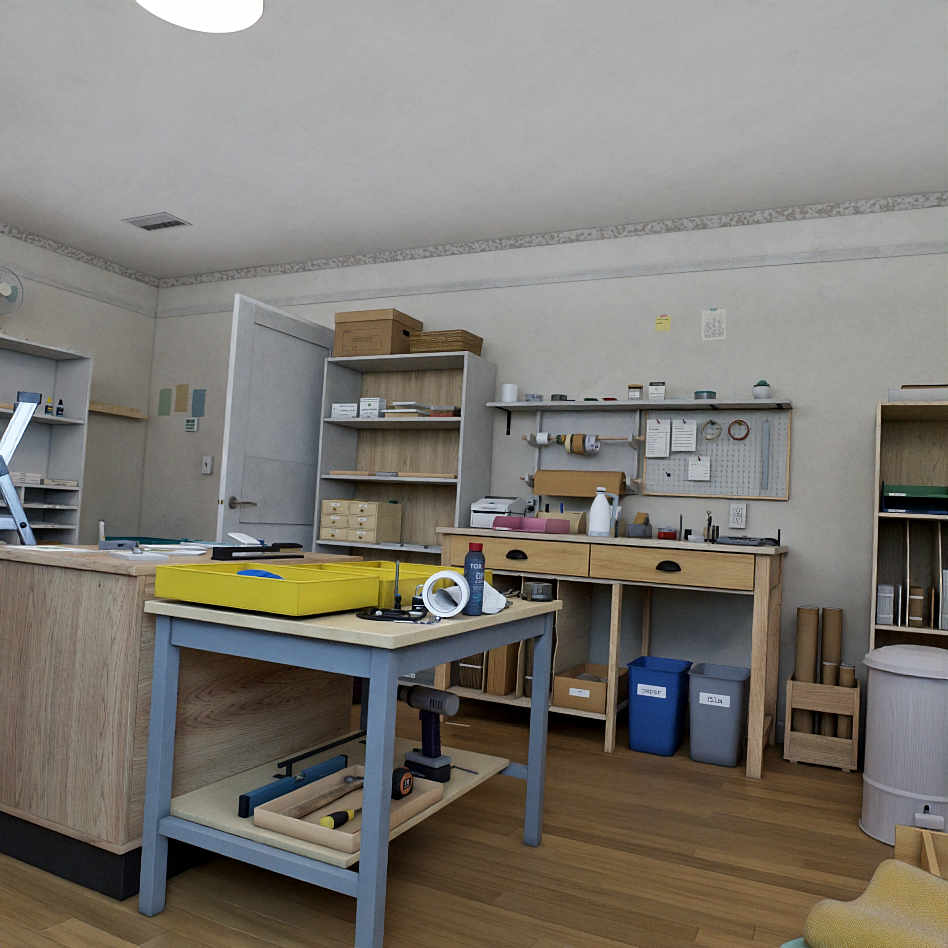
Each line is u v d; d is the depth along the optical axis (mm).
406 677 4071
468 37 2526
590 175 3503
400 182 3691
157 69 2800
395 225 4255
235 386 4004
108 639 1879
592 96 2842
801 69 2585
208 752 2064
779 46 2469
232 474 4001
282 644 1673
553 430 4175
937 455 3388
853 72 2580
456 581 1809
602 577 3351
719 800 2775
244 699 2184
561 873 2131
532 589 2320
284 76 2814
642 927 1857
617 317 4085
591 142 3194
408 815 1835
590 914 1910
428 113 3032
